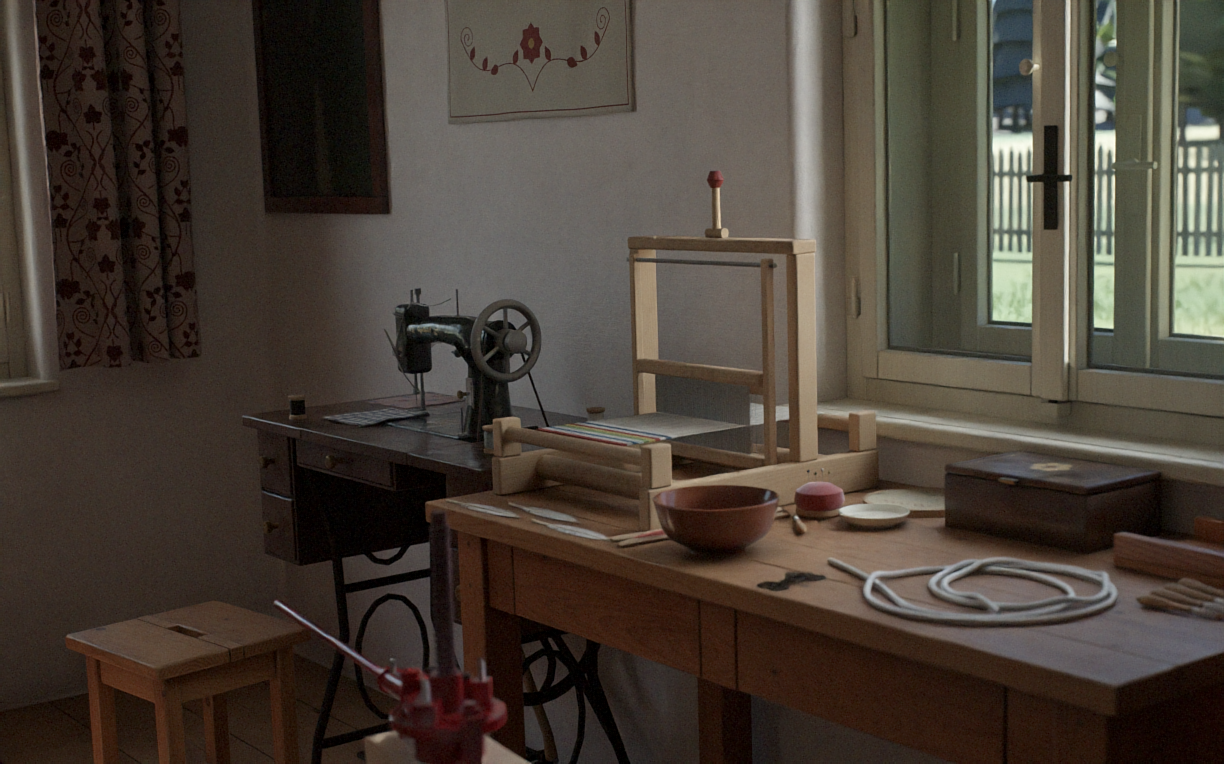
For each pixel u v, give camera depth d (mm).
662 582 2262
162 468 4392
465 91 3626
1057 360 2575
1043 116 2545
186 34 4318
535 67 3416
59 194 4105
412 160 3845
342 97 4043
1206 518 2231
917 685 1973
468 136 3650
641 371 2854
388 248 3974
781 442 2968
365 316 4098
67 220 4119
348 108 4026
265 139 4370
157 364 4357
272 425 3517
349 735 3647
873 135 2844
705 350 3103
